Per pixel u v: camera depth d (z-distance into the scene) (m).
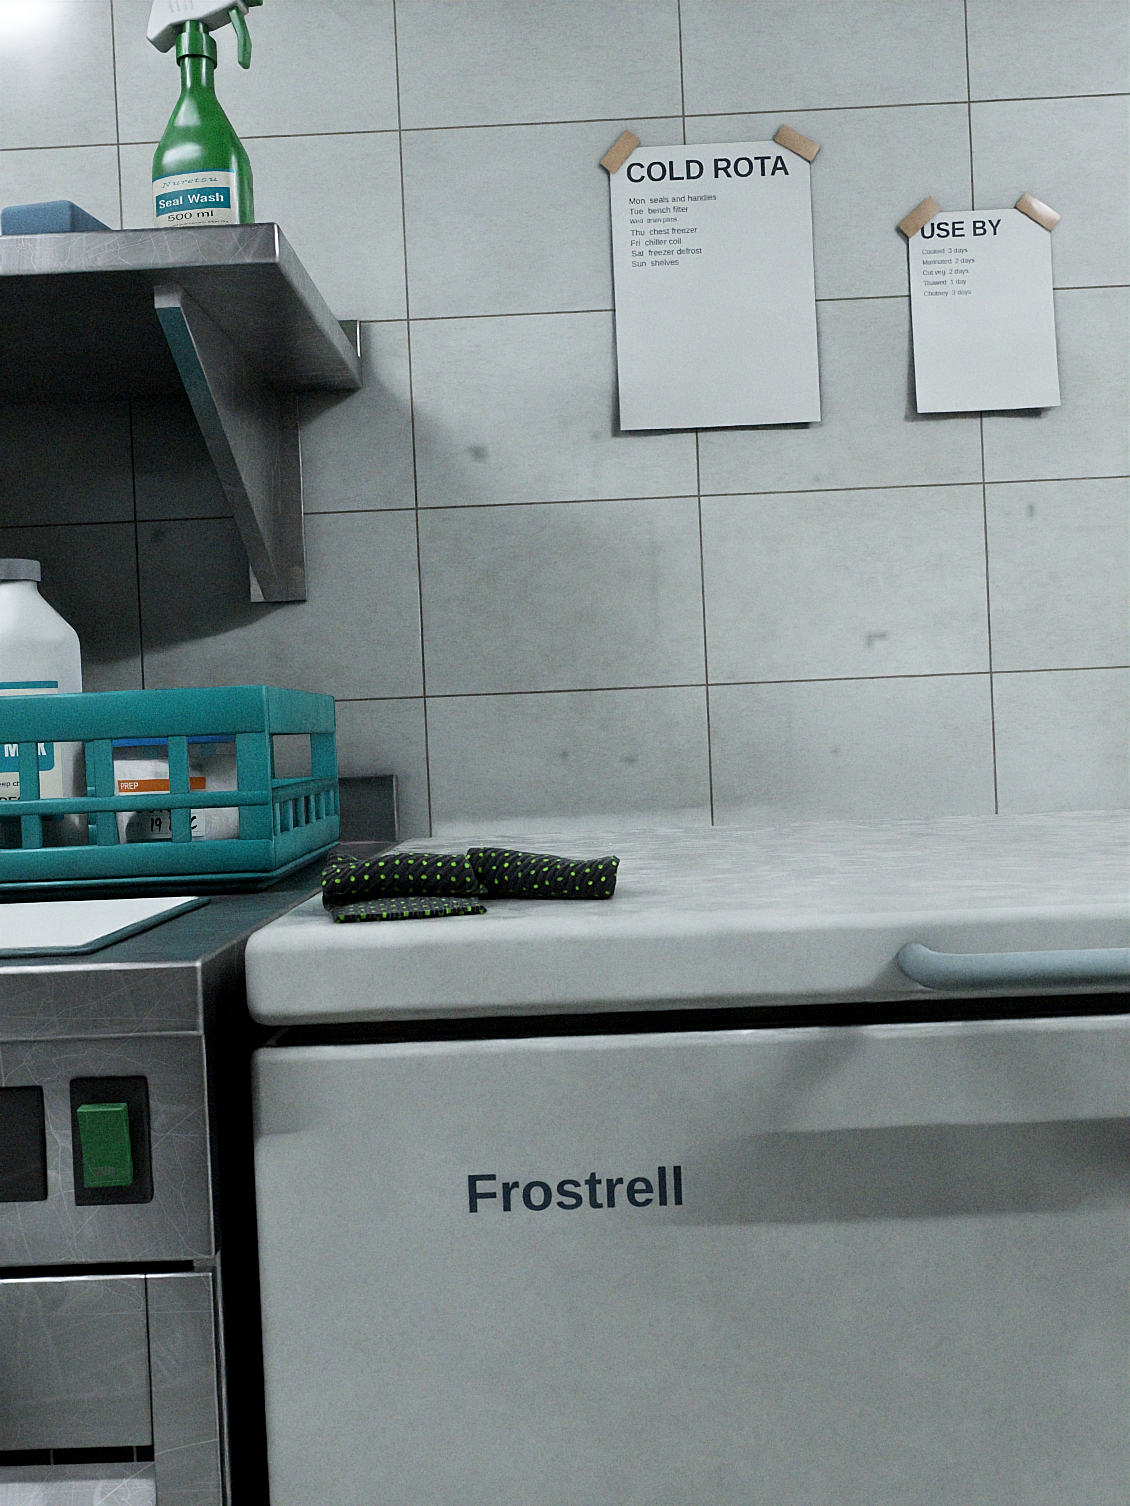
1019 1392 0.716
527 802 1.459
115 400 1.461
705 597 1.454
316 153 1.454
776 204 1.445
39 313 1.157
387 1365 0.720
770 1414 0.718
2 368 1.317
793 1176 0.716
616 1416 0.719
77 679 1.066
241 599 1.461
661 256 1.447
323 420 1.458
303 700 1.124
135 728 0.982
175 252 1.058
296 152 1.454
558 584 1.456
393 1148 0.719
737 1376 0.718
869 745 1.453
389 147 1.453
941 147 1.444
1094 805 1.450
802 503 1.451
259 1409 0.791
